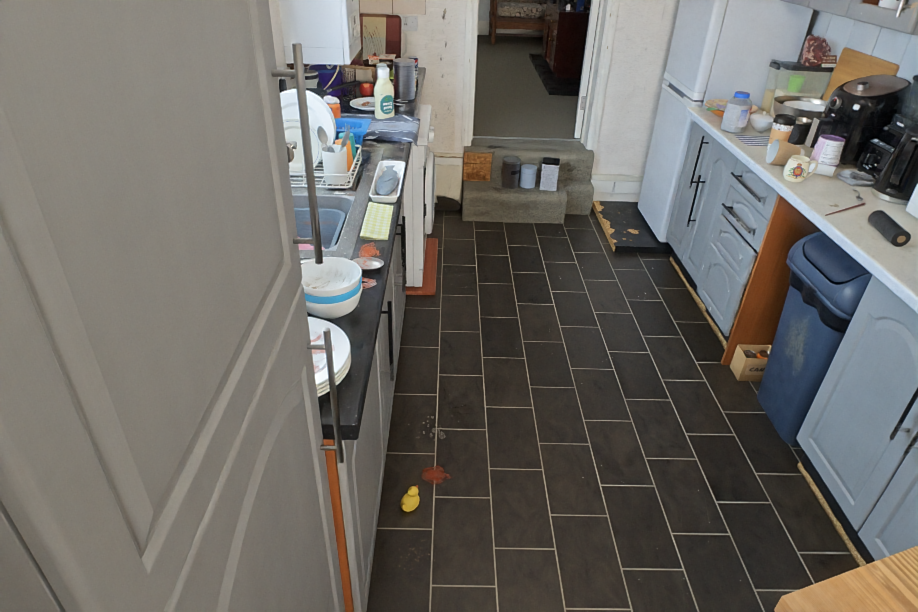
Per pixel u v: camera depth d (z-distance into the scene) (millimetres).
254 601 718
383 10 3631
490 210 3995
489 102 5064
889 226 1860
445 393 2577
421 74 3641
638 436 2395
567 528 2023
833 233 1952
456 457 2274
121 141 402
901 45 2469
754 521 2067
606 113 3977
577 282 3399
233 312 625
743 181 2635
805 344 2224
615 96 3917
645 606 1798
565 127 4520
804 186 2256
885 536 1736
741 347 2727
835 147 2377
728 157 2780
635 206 4221
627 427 2436
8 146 299
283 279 818
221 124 579
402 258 2165
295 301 889
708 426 2454
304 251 1699
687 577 1882
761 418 2503
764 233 2454
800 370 2260
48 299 337
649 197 3906
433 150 4114
